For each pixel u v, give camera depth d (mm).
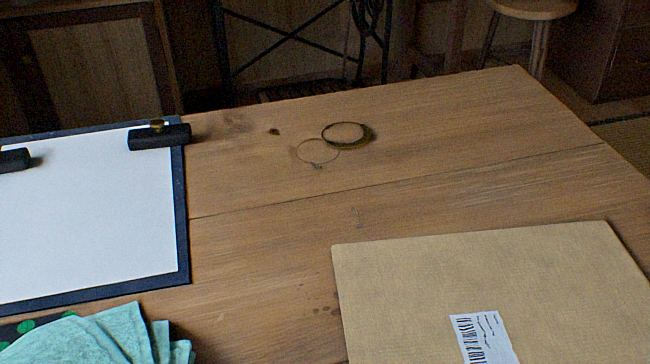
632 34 2101
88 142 874
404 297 627
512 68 1024
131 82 1931
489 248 680
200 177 807
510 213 733
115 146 864
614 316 601
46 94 1878
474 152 835
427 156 830
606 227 702
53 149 862
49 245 705
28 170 824
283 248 696
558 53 2421
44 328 590
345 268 662
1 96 1852
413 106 935
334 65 2420
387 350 577
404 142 859
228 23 2202
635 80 2236
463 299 624
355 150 846
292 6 2225
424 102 944
